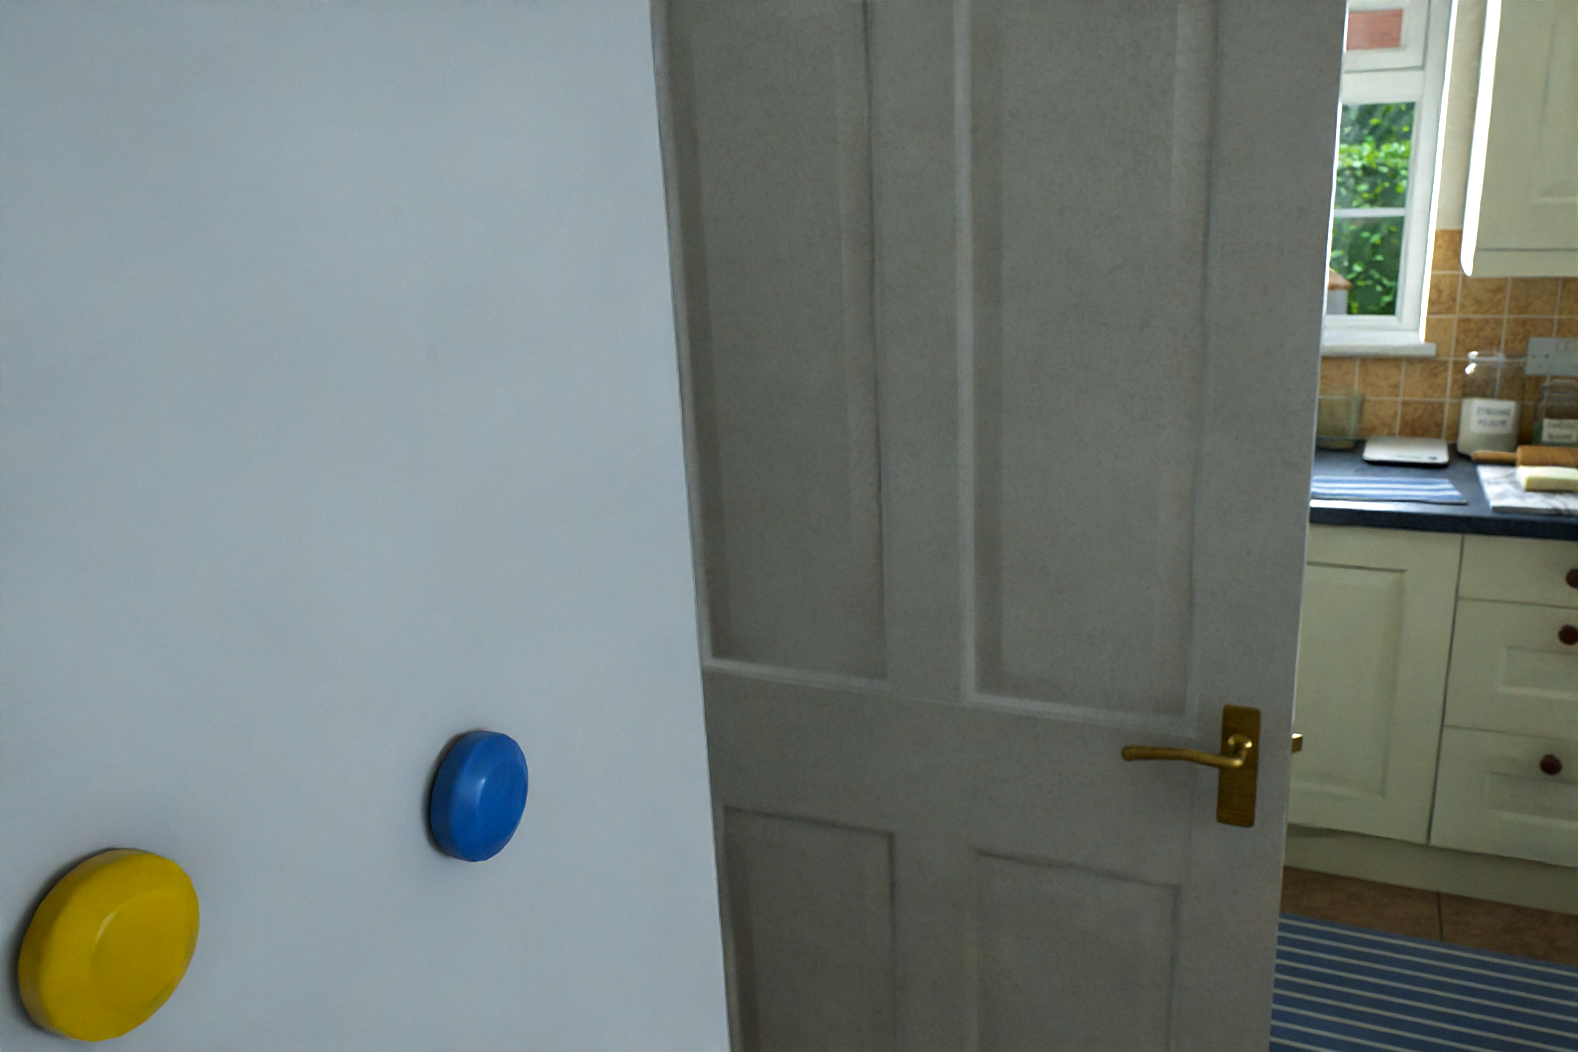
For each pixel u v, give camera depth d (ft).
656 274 1.508
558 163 1.307
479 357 1.212
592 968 1.493
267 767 1.005
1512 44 8.182
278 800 1.019
